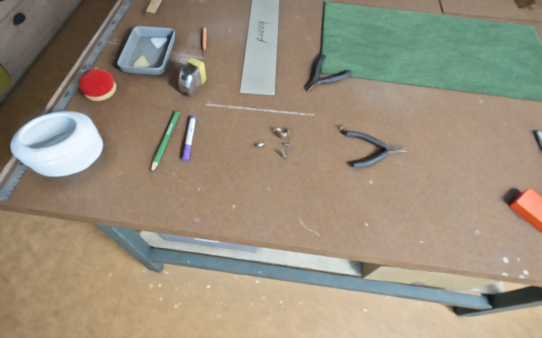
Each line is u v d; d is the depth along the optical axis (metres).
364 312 1.346
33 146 0.634
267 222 0.620
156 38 0.902
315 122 0.765
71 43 2.233
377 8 1.037
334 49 0.914
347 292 1.388
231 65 0.865
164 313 1.316
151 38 0.910
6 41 1.824
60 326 1.276
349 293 1.386
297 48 0.916
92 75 0.761
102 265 1.413
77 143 0.581
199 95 0.800
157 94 0.796
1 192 0.633
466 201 0.661
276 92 0.815
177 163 0.687
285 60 0.885
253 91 0.811
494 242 0.614
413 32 0.973
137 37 0.907
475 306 1.154
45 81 2.021
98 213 0.617
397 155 0.720
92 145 0.614
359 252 0.594
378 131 0.757
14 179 0.650
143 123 0.744
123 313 1.310
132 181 0.658
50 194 0.635
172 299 1.347
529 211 0.630
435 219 0.636
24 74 2.048
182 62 0.865
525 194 0.650
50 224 1.507
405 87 0.843
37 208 0.618
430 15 1.026
